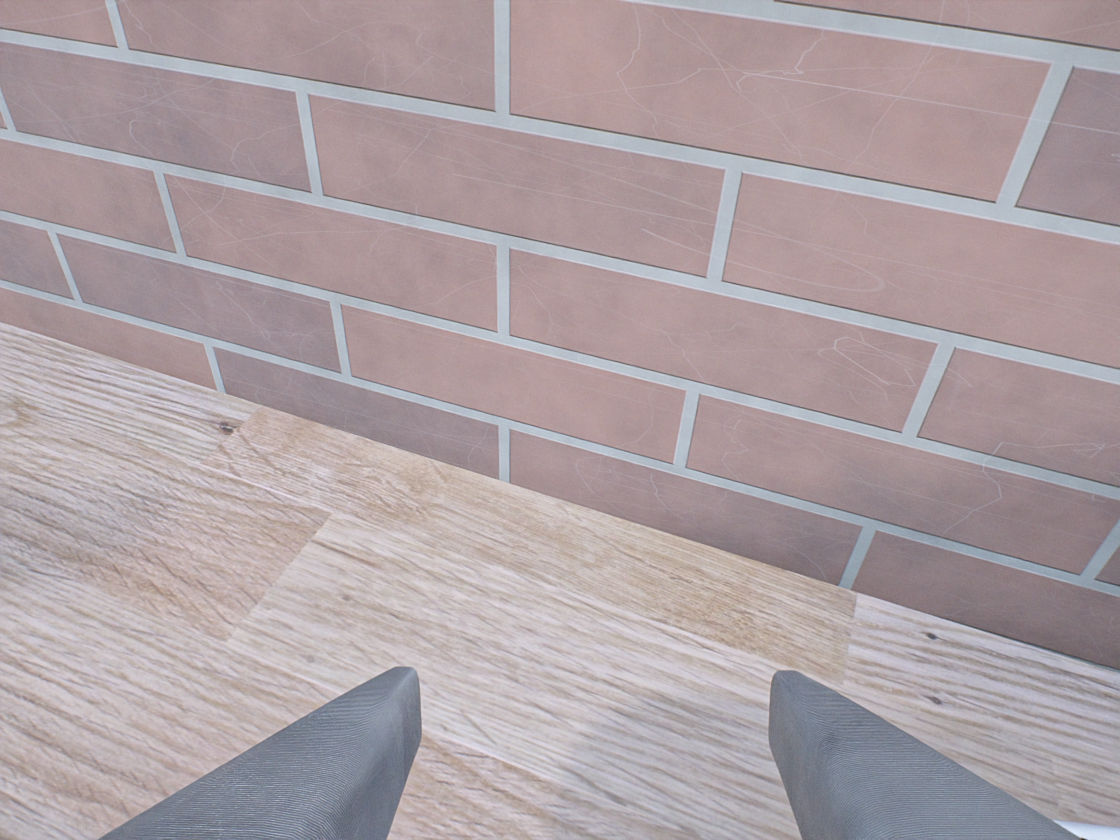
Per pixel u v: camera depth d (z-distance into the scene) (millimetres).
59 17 430
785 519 468
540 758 320
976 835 77
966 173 323
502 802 307
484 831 298
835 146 335
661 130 356
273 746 96
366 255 457
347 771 92
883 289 365
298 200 450
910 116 318
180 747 317
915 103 314
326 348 515
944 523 431
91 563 383
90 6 419
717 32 324
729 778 317
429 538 404
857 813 84
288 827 80
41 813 295
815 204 352
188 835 78
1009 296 347
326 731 100
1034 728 338
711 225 375
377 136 408
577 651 359
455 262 439
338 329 501
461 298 452
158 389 483
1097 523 398
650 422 459
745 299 392
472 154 395
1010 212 326
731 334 406
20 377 486
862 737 98
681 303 405
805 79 323
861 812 84
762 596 386
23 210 536
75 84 455
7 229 554
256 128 430
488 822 301
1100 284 331
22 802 298
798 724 105
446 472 440
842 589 391
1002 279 343
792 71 323
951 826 79
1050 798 315
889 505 436
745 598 384
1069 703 348
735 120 342
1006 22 288
